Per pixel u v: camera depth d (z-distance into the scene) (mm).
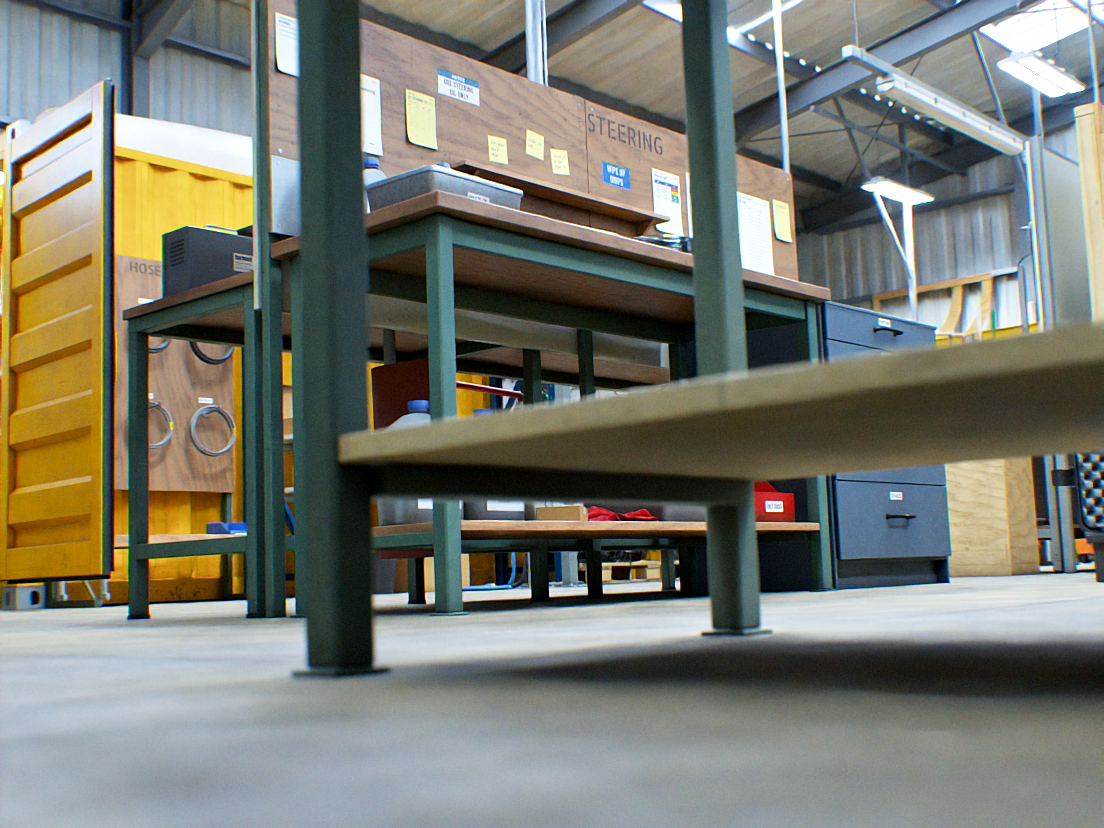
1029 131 16331
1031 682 824
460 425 1020
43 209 6656
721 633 1534
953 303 16797
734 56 14144
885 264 17663
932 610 2072
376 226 2970
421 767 549
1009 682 833
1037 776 469
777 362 4148
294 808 460
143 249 7549
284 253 3188
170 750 639
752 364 4211
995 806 416
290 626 2464
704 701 780
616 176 4262
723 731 633
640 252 3327
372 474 1149
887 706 716
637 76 14257
